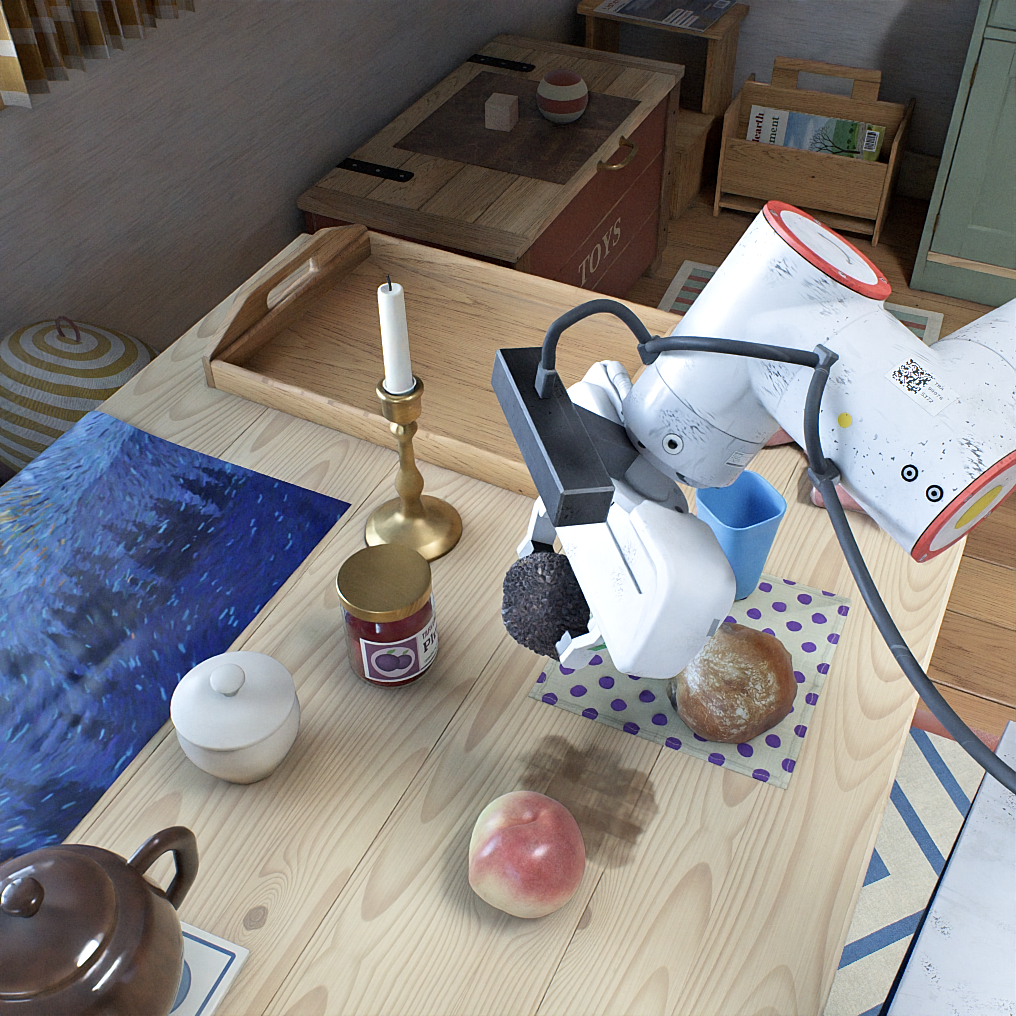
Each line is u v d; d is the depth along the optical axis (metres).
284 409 1.230
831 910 0.827
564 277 2.273
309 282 1.348
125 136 1.748
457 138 2.290
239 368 1.231
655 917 0.825
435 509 1.100
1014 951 0.803
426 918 0.826
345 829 0.878
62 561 1.082
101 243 1.768
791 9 2.923
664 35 3.104
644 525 0.658
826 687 0.968
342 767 0.917
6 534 1.103
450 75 2.503
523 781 0.905
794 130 2.892
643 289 2.775
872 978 1.568
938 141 2.965
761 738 0.931
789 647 0.997
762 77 3.060
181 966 0.736
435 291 1.382
